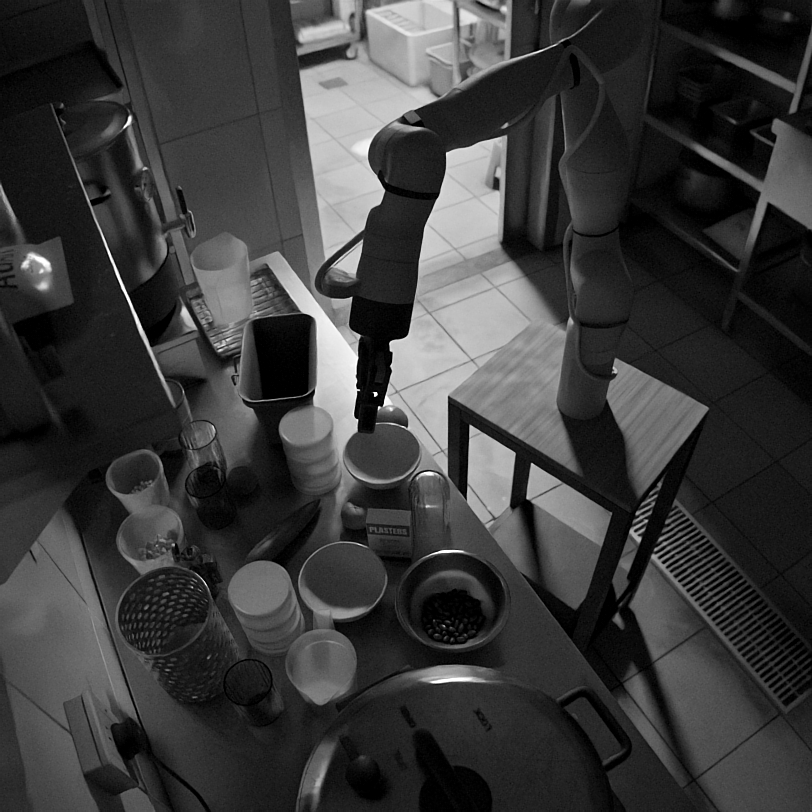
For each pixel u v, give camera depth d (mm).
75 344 552
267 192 2229
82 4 1606
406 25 4103
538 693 729
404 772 660
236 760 942
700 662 1818
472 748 672
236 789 915
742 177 2431
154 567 1081
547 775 654
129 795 749
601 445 1315
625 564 2031
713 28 2390
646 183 3066
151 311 1317
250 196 2209
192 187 2092
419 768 661
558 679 1000
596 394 1310
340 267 3011
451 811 620
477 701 710
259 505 1227
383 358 877
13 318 548
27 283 558
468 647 973
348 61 4518
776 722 1689
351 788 642
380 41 4275
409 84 4191
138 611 971
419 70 4123
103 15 1649
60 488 569
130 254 1219
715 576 1982
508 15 2360
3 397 460
